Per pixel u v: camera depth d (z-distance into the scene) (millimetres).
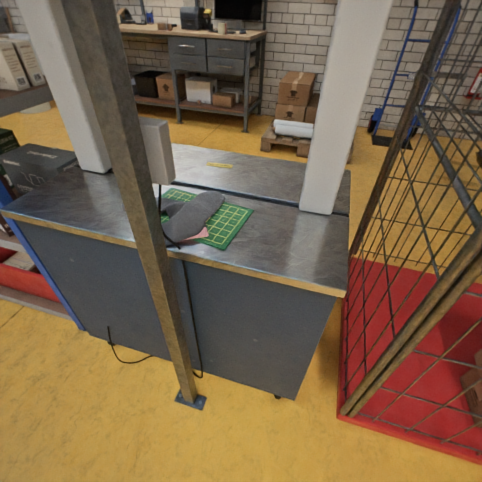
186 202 771
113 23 332
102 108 375
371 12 478
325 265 619
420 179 2545
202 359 1016
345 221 743
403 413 913
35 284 1245
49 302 1324
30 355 1234
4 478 923
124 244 680
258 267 609
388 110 3356
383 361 654
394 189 2399
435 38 818
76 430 1029
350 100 569
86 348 1265
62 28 661
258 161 997
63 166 1083
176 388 1147
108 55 335
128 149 407
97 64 339
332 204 732
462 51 2847
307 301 644
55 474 934
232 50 2787
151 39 3601
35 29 661
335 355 1272
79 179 869
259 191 845
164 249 580
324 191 713
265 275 606
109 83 350
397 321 1175
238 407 1101
